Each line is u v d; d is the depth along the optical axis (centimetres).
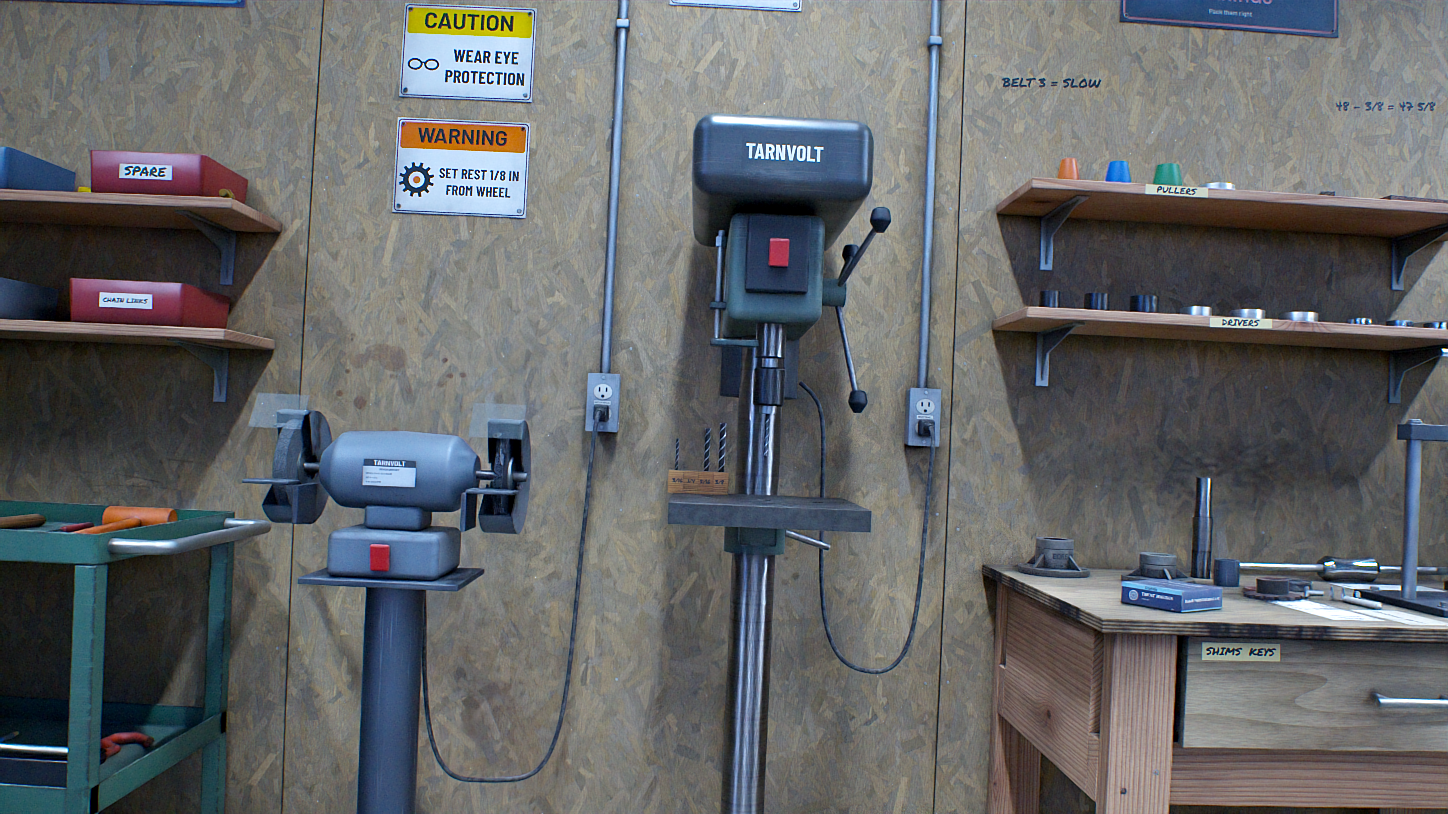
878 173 200.0
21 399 195.4
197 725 180.5
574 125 198.8
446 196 197.8
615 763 196.9
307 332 196.9
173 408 196.1
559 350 198.0
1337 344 195.2
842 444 198.9
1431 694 142.7
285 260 197.1
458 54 198.3
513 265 198.1
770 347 158.5
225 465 196.1
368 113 197.9
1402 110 202.5
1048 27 201.3
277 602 195.9
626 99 199.1
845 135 149.1
